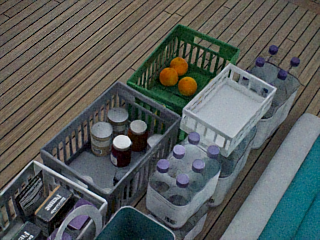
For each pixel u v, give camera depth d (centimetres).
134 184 167.9
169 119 178.2
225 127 158.4
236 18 246.5
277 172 177.7
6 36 224.2
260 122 179.7
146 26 236.8
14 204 159.1
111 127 181.3
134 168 159.3
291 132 192.2
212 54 207.9
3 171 179.1
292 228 164.6
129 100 185.3
